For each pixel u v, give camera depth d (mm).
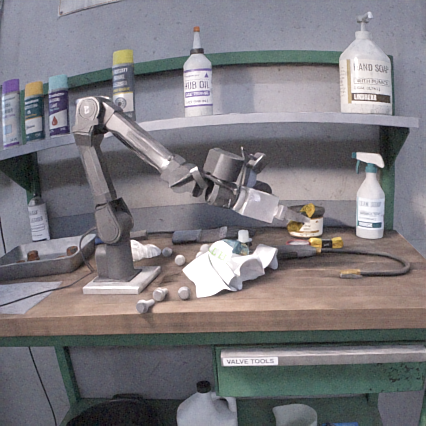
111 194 944
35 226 1350
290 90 1295
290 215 972
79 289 1027
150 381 1786
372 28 1178
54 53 1205
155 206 1460
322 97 1302
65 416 1729
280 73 1268
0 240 1521
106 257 1001
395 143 1231
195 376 1770
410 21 1152
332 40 1208
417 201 1446
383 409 1827
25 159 1319
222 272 958
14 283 1112
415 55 1211
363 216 1306
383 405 1818
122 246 984
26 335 909
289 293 946
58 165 1401
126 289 973
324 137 1363
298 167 1412
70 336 944
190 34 1204
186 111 1142
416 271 1060
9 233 1510
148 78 1273
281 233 1402
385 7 1135
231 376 981
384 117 1056
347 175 1418
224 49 1231
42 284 1078
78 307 925
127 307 911
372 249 1229
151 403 1783
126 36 1197
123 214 987
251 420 1674
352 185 1433
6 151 1089
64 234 1498
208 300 926
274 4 1152
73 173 1416
